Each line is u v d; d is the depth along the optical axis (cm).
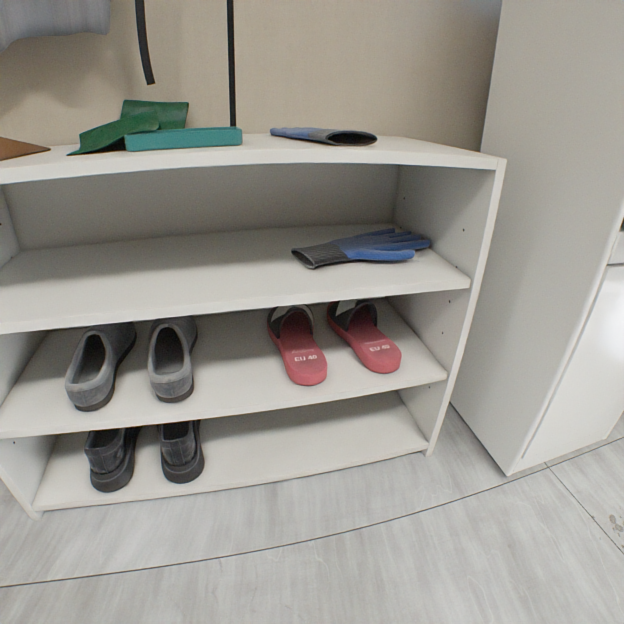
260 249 63.4
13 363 56.8
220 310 47.5
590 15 41.1
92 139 45.7
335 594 50.9
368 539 59.3
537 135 54.0
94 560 52.4
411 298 76.4
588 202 47.0
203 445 70.9
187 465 61.8
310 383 60.2
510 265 64.7
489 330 72.5
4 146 39.1
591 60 42.5
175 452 60.2
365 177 74.3
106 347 57.9
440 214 62.3
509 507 64.0
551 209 53.7
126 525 58.5
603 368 59.3
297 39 61.0
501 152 62.7
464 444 78.5
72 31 47.2
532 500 65.0
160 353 64.9
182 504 63.5
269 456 69.7
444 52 68.1
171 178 64.6
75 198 61.2
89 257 59.4
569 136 48.2
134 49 55.1
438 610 48.6
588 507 62.7
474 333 77.6
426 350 70.8
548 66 49.3
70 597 46.9
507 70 57.4
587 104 44.4
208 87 61.4
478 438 78.2
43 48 51.0
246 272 54.9
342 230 74.2
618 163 41.7
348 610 48.8
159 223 67.9
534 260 58.7
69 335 70.3
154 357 62.2
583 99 44.8
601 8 39.5
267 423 77.4
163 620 45.9
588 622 45.4
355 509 64.6
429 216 65.9
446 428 82.9
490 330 72.2
